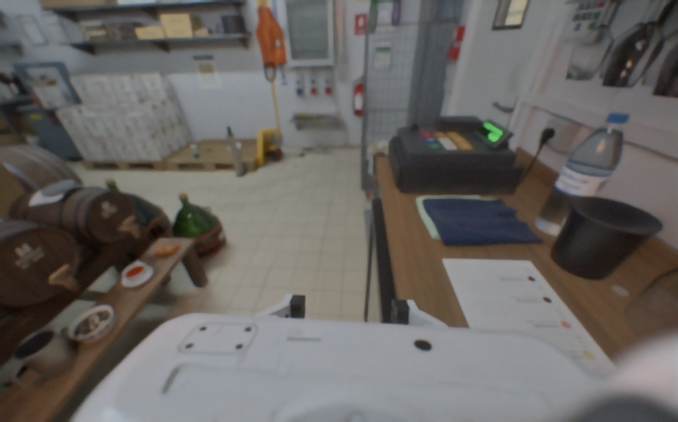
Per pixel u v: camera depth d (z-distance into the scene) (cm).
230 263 191.9
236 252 201.9
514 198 85.6
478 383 9.8
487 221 71.8
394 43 310.1
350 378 10.1
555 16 88.5
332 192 276.8
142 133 317.2
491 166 83.3
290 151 386.6
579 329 47.1
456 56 177.0
